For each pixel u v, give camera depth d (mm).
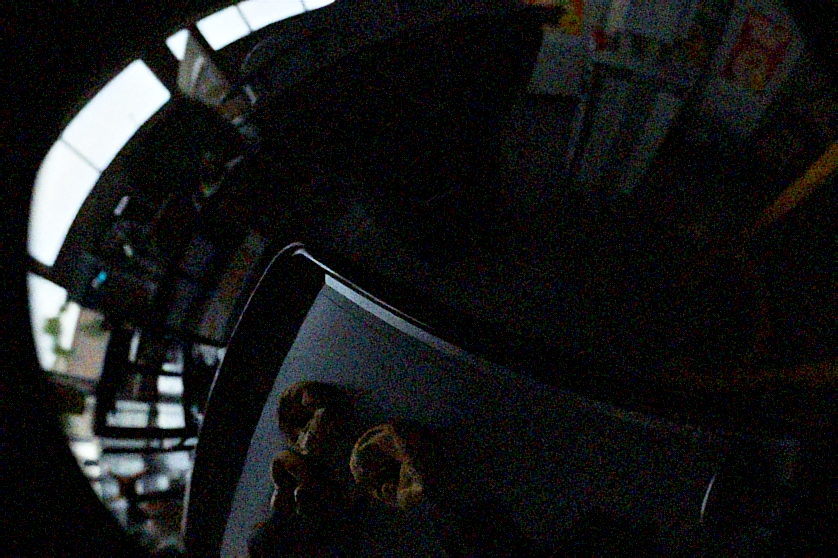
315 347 218
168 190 1208
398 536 101
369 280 206
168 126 932
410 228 842
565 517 91
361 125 419
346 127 409
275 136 320
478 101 443
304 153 423
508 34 271
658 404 99
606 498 90
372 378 190
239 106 1207
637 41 714
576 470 113
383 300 194
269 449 157
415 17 239
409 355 194
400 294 192
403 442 133
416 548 93
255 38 1476
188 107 1065
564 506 97
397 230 860
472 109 460
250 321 231
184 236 724
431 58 297
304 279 290
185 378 450
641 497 78
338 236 1520
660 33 544
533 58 347
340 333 221
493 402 161
